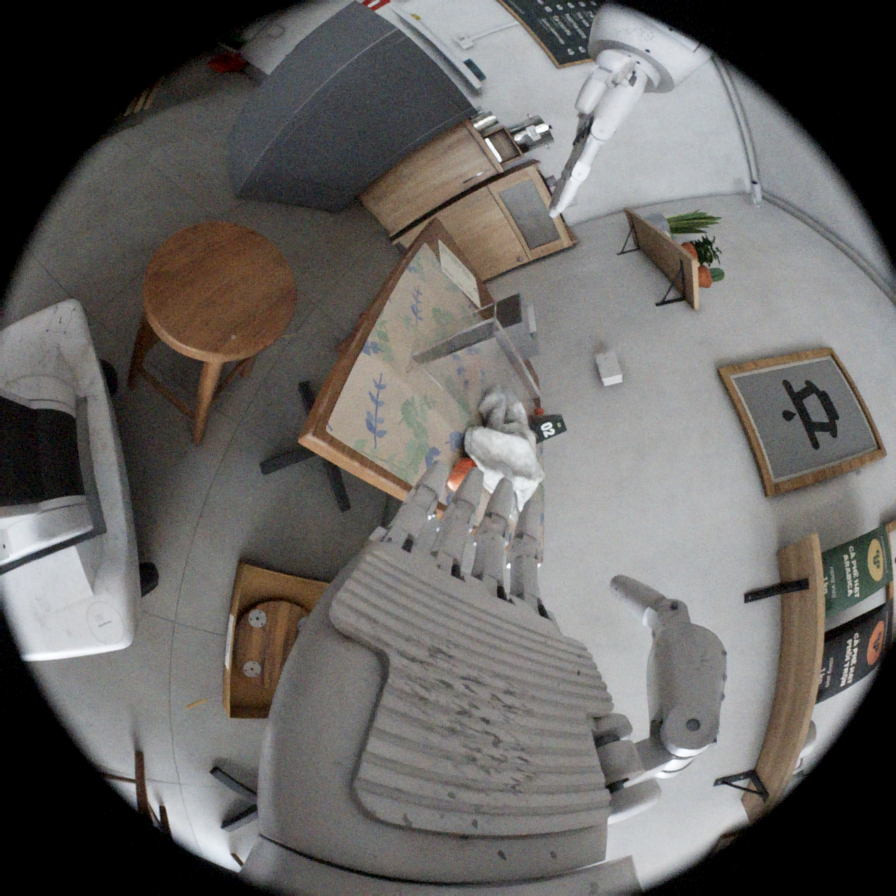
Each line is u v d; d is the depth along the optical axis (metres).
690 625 0.058
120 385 0.362
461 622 0.055
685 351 0.683
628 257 1.026
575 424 0.822
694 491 0.527
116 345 0.338
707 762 0.166
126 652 0.234
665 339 0.746
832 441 0.269
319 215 0.981
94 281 0.220
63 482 0.101
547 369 0.994
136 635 0.281
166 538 0.441
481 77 0.573
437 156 0.958
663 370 0.711
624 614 0.502
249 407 0.711
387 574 0.059
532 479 0.403
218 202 0.534
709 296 0.682
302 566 0.770
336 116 0.438
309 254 0.937
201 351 0.282
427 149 0.920
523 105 0.765
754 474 0.433
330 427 0.217
